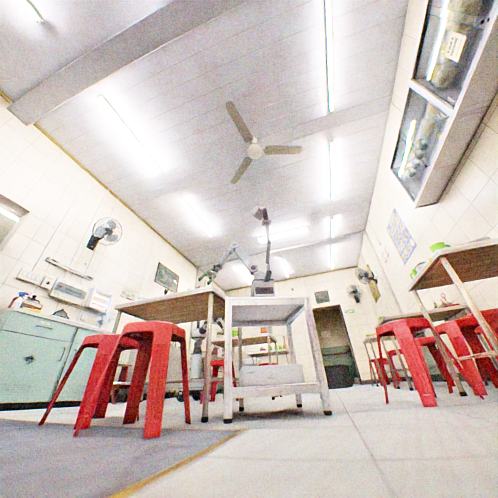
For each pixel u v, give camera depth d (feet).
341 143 10.539
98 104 8.478
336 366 13.572
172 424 3.235
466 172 5.966
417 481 0.987
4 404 5.457
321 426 2.506
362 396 6.129
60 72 7.085
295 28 6.867
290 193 13.236
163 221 14.827
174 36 6.554
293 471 1.260
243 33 6.931
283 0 6.285
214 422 3.284
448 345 8.701
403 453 1.379
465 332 4.933
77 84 7.440
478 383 3.727
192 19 6.241
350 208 14.610
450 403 3.209
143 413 4.863
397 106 8.564
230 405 3.220
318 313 25.088
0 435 2.391
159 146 10.228
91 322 9.615
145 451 1.809
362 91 8.569
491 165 5.124
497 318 5.107
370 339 11.051
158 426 2.426
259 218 4.933
